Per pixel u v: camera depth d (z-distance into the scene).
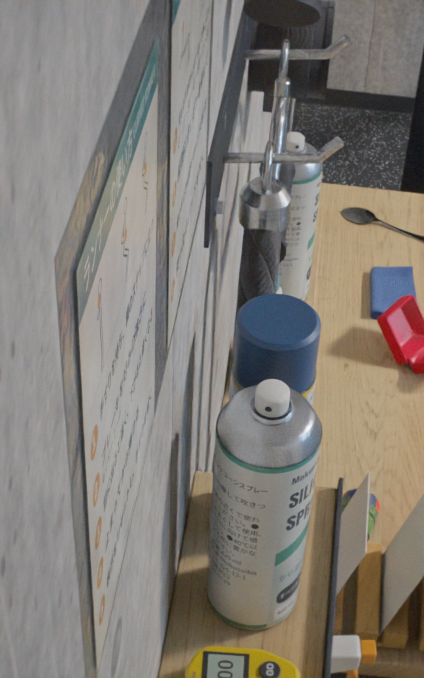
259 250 0.845
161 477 0.678
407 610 1.237
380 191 1.850
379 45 3.474
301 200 1.262
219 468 0.741
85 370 0.372
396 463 1.435
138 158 0.435
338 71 3.552
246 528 0.755
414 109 2.815
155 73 0.453
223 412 0.733
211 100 0.727
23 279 0.281
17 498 0.301
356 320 1.624
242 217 0.849
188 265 0.698
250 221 0.844
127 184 0.416
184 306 0.702
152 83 0.448
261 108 1.403
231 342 1.307
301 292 1.359
